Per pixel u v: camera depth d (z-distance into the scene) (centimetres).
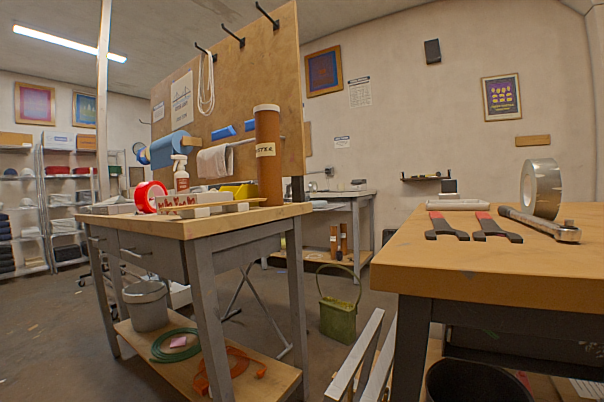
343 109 275.1
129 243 72.3
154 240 60.8
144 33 229.8
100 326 150.3
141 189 69.7
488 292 20.8
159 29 228.2
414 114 233.2
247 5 211.2
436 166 228.3
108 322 115.9
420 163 236.7
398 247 32.6
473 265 22.5
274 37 85.6
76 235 319.2
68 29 194.3
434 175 224.9
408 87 232.2
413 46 222.2
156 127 140.4
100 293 113.6
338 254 235.2
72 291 211.2
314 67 284.1
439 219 49.8
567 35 148.1
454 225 45.5
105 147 140.0
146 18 206.9
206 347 53.4
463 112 207.1
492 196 202.1
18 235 253.5
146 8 193.1
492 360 27.5
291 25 80.9
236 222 56.6
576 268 17.8
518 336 26.5
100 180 138.4
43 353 113.1
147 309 115.6
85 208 100.6
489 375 49.8
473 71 195.9
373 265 27.3
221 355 54.9
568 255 21.3
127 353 123.0
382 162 258.6
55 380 94.1
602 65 130.1
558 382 60.3
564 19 146.8
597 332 18.3
